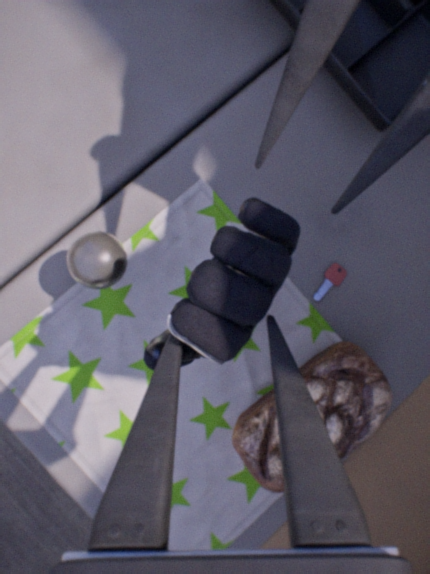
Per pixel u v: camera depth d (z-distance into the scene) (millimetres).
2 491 1220
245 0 564
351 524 192
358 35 538
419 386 570
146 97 548
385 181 574
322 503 199
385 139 298
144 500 204
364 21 539
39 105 536
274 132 307
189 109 553
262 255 263
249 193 557
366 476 559
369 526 558
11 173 530
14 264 529
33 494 1227
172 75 552
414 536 563
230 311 262
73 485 526
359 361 475
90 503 527
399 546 560
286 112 300
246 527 543
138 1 551
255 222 272
